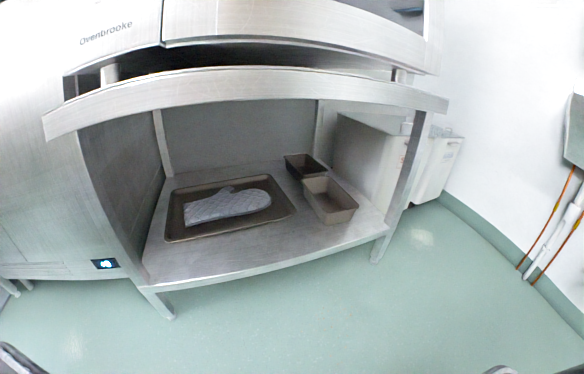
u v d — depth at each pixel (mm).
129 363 304
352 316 538
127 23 139
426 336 448
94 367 230
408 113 1226
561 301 268
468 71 731
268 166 952
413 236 854
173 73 191
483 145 774
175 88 201
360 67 542
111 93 166
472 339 388
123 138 436
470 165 874
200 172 872
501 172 695
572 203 264
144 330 415
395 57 300
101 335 335
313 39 244
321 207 579
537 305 367
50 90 140
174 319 472
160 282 387
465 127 858
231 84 225
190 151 868
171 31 174
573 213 256
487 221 796
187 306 524
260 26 212
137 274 344
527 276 499
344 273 684
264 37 235
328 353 439
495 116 665
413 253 762
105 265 396
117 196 385
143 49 178
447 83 886
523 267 550
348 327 507
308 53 363
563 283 286
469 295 545
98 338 321
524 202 573
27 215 185
